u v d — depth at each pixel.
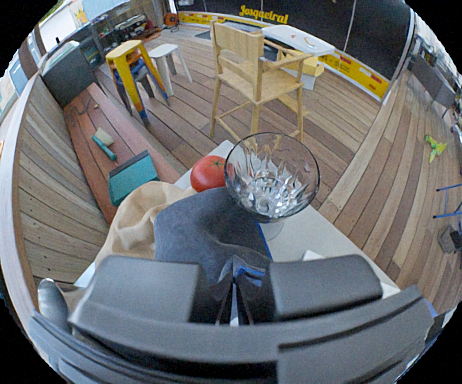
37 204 0.355
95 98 1.217
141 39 2.710
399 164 1.311
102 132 0.956
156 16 2.814
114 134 0.996
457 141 1.430
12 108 3.700
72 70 1.132
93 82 1.418
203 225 0.203
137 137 0.965
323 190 1.256
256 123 0.958
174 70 1.883
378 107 1.616
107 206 0.802
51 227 0.375
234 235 0.270
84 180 0.926
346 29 1.325
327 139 1.436
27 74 0.704
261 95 0.876
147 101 1.773
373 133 1.456
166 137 1.530
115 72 1.202
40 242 0.285
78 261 0.400
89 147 0.978
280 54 0.884
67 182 0.670
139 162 0.886
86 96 1.265
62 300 0.170
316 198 1.235
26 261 0.185
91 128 1.053
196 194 0.235
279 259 0.257
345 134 1.454
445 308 0.580
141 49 1.095
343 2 1.042
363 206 1.183
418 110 1.646
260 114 1.575
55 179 0.563
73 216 0.549
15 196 0.240
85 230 0.573
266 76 0.948
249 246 0.265
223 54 2.095
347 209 1.185
